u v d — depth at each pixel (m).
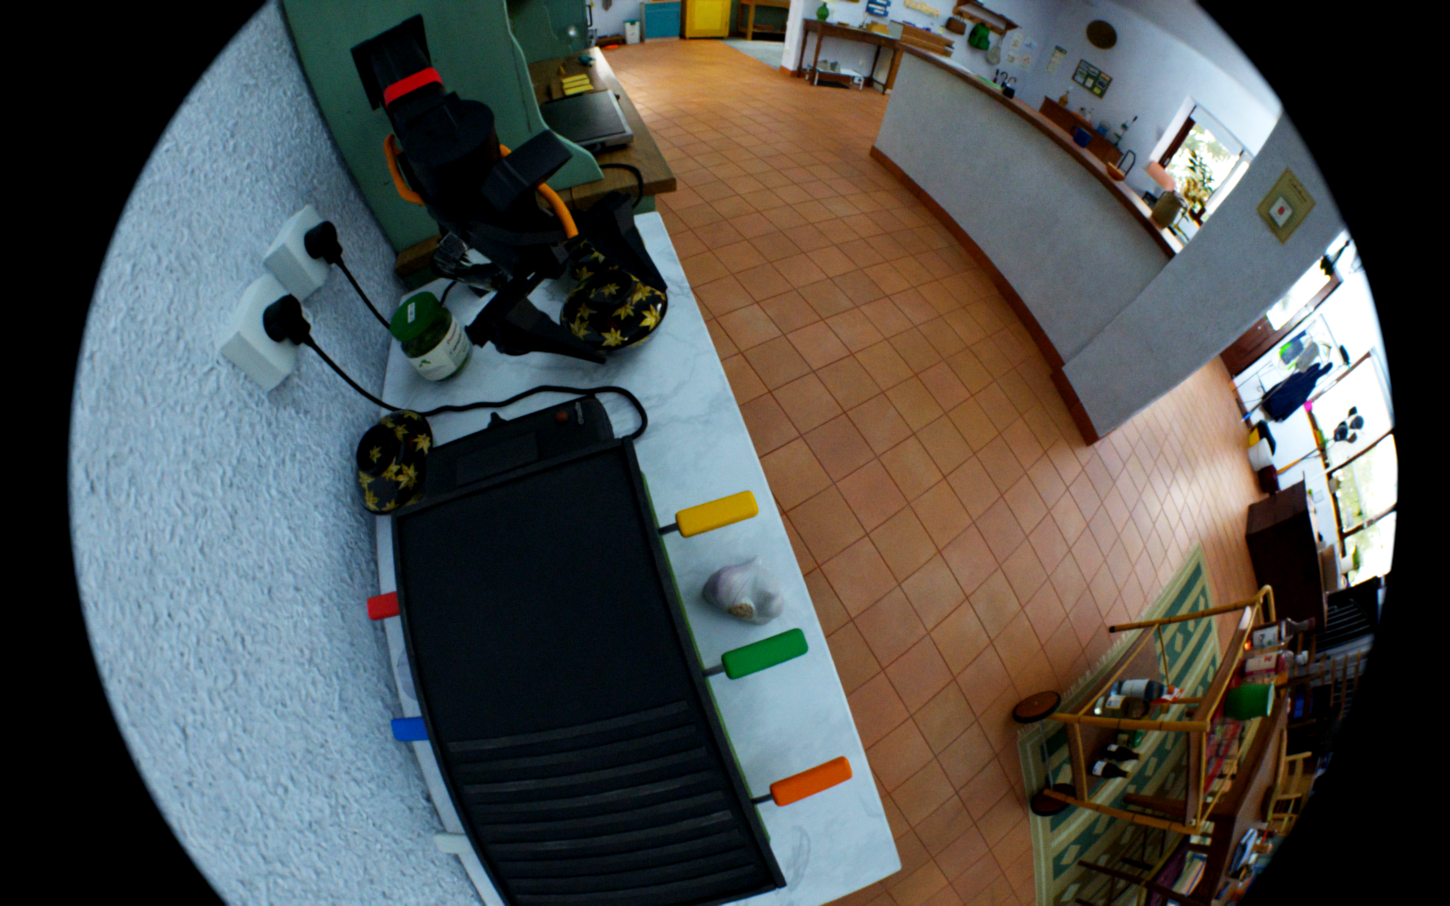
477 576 0.264
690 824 0.211
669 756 0.230
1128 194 0.849
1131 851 0.699
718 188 1.938
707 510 0.332
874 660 1.145
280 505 0.217
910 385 1.517
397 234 0.443
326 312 0.306
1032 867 0.795
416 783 0.261
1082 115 2.478
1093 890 0.647
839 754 0.319
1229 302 0.559
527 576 0.268
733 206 1.872
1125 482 1.460
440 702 0.225
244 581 0.150
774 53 3.674
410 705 0.296
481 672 0.239
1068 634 1.182
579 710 0.238
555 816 0.205
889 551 1.274
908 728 1.065
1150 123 1.631
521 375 0.440
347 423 0.349
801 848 0.280
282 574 0.200
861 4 2.148
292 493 0.237
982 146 1.433
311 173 0.216
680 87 2.724
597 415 0.342
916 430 1.444
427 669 0.233
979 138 1.418
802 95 2.795
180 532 0.088
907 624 1.190
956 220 1.900
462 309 0.476
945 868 0.847
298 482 0.248
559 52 0.992
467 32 0.214
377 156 0.304
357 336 0.379
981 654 1.157
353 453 0.355
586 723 0.234
